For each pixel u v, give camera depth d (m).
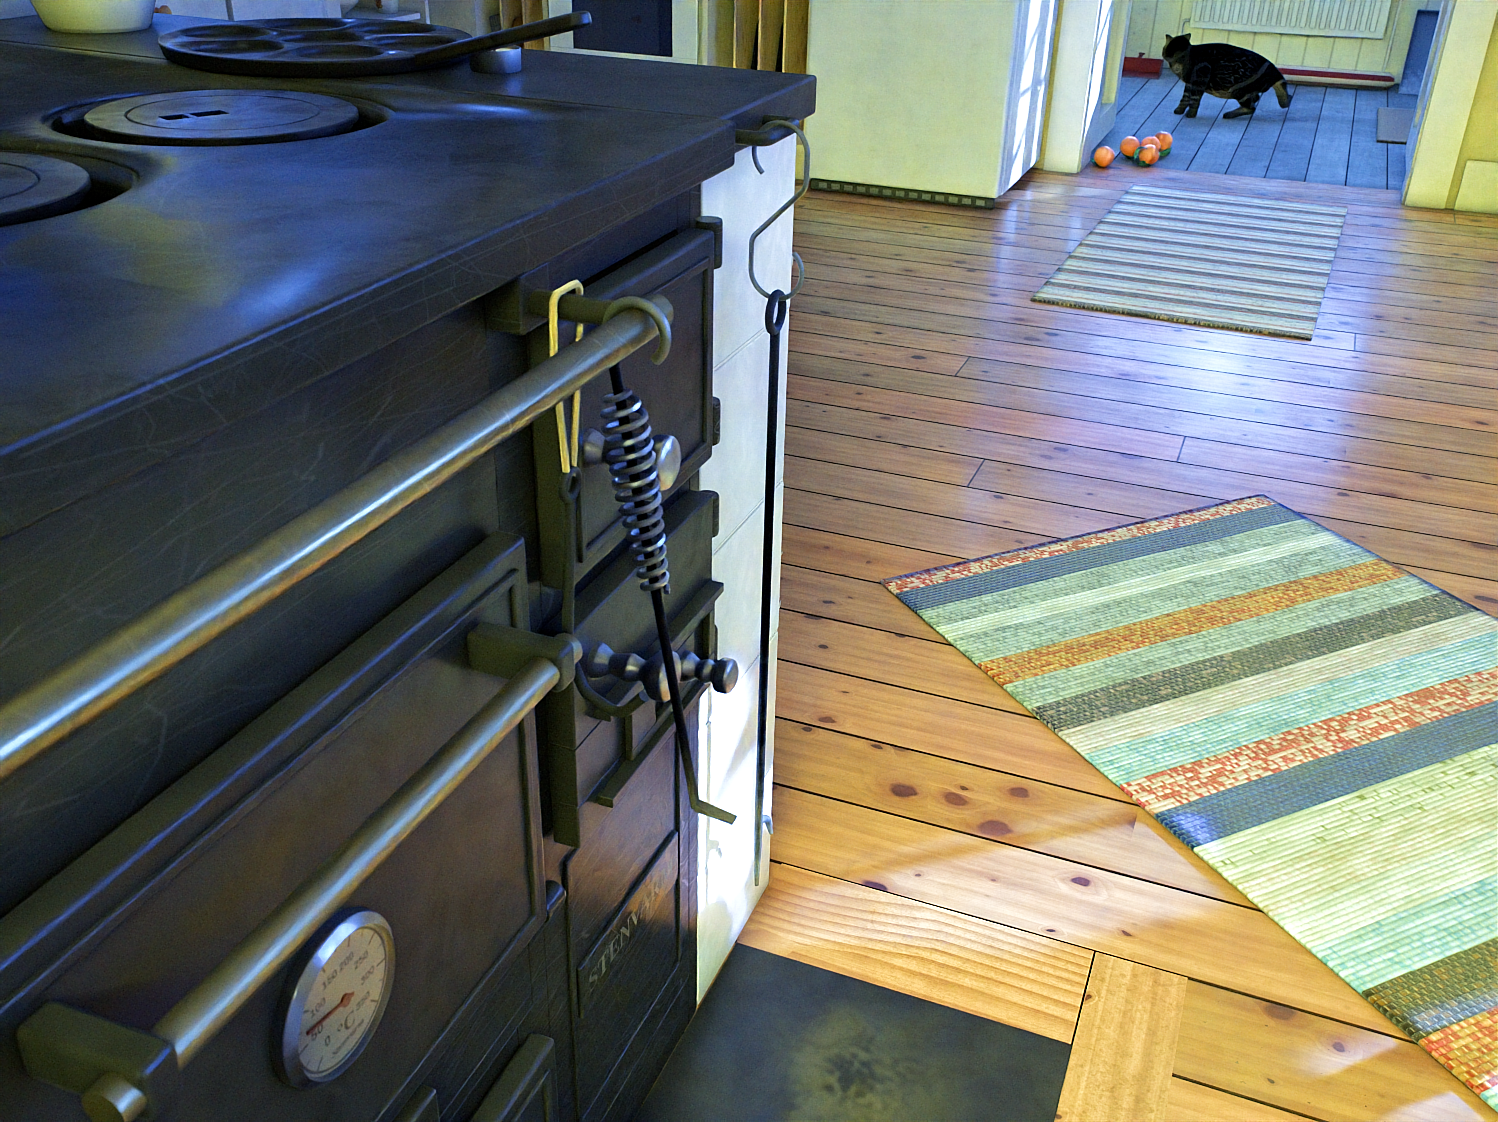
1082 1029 1.300
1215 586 2.050
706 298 0.931
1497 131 4.019
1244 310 3.223
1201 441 2.548
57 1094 0.513
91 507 0.501
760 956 1.369
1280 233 3.837
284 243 0.635
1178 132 5.092
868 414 2.628
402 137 0.843
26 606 0.483
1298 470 2.443
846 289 3.323
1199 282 3.413
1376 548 2.184
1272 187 4.348
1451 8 3.933
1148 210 4.037
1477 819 1.583
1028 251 3.651
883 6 3.867
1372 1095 1.244
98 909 0.513
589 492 0.827
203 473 0.551
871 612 1.971
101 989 0.523
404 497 0.515
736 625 1.197
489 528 0.768
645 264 0.853
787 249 1.133
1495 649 1.912
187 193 0.710
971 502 2.298
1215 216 3.990
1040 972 1.363
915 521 2.231
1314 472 2.437
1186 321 3.150
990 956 1.380
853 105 4.015
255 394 0.532
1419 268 3.578
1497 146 4.035
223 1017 0.505
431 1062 0.781
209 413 0.511
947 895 1.456
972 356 2.926
